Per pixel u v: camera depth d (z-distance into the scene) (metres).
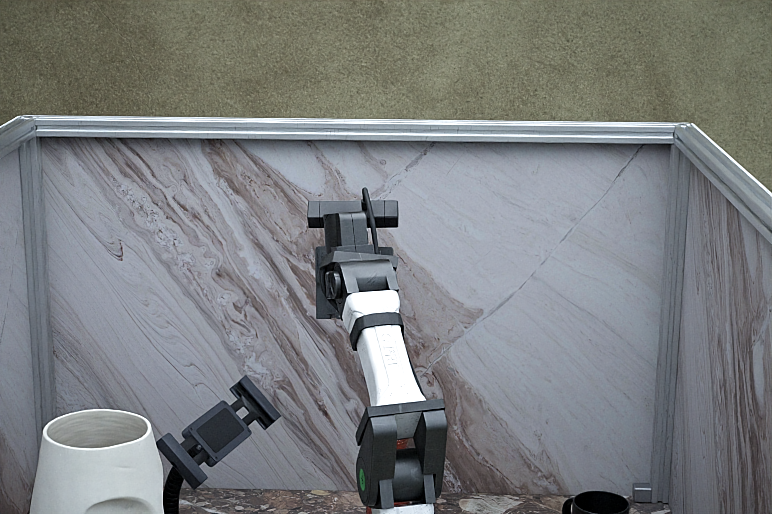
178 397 2.435
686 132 2.197
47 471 1.784
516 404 2.420
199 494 2.453
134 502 1.793
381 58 2.518
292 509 2.397
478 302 2.374
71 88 2.547
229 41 2.517
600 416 2.422
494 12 2.491
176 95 2.545
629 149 2.297
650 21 2.488
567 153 2.302
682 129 2.224
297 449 2.455
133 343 2.411
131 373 2.426
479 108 2.537
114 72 2.537
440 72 2.522
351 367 2.411
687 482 2.260
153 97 2.548
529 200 2.324
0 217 2.202
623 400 2.413
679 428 2.335
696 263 2.211
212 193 2.337
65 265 2.378
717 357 2.047
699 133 2.189
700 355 2.170
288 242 2.356
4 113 2.563
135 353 2.416
